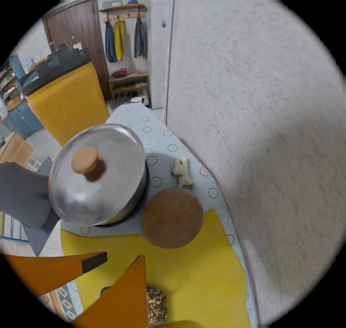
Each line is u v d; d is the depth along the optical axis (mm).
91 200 98
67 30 505
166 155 243
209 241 151
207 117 280
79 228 140
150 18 601
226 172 243
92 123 1097
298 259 50
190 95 346
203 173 224
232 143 207
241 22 69
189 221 112
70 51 414
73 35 639
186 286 105
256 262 129
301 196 73
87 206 94
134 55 1351
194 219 115
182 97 421
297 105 65
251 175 167
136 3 523
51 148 1227
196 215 119
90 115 1017
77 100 774
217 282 106
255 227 153
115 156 131
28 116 1053
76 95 734
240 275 108
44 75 364
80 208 91
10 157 388
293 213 82
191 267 126
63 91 595
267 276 90
